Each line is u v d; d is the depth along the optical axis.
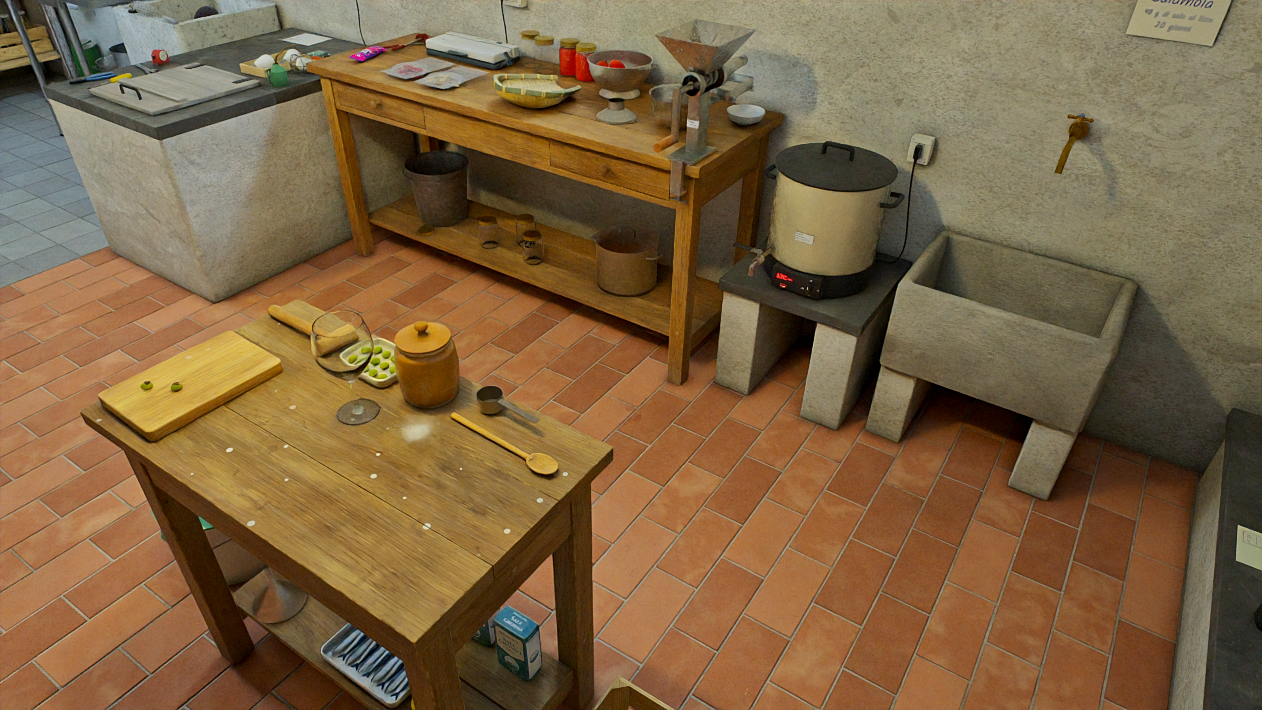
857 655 2.032
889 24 2.461
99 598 2.132
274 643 2.031
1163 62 2.126
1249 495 2.100
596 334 3.187
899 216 2.741
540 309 3.328
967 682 1.977
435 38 3.277
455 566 1.241
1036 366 2.254
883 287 2.641
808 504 2.456
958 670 2.004
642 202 3.335
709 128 2.656
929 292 2.335
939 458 2.634
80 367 2.953
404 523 1.310
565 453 1.453
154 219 3.241
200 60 3.546
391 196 3.918
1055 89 2.295
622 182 2.618
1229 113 2.099
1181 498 2.505
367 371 1.635
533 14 3.181
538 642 1.736
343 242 3.772
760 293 2.603
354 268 3.576
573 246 3.421
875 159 2.488
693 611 2.132
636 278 3.048
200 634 2.048
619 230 3.069
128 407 1.497
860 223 2.434
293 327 1.749
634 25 2.954
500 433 1.494
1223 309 2.330
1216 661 1.697
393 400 1.567
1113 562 2.293
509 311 3.310
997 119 2.419
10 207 4.005
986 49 2.344
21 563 2.219
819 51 2.621
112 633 2.045
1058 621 2.128
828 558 2.287
